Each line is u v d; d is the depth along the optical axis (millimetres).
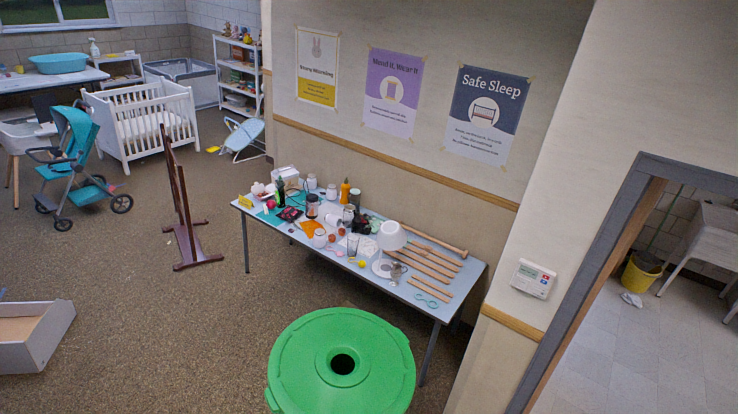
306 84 3114
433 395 2670
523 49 2128
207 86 7229
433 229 2947
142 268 3432
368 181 3134
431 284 2508
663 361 3106
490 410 1936
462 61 2342
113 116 4356
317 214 3025
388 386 1755
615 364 3037
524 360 1698
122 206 4189
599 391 2819
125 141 4621
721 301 3798
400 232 2383
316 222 2974
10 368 2483
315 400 1667
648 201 1313
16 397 2395
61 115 3730
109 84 6130
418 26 2413
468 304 3031
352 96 2903
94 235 3745
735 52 967
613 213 1256
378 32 2583
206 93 6752
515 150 2364
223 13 6466
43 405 2370
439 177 2734
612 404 2741
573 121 1231
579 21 1938
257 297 3272
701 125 1057
